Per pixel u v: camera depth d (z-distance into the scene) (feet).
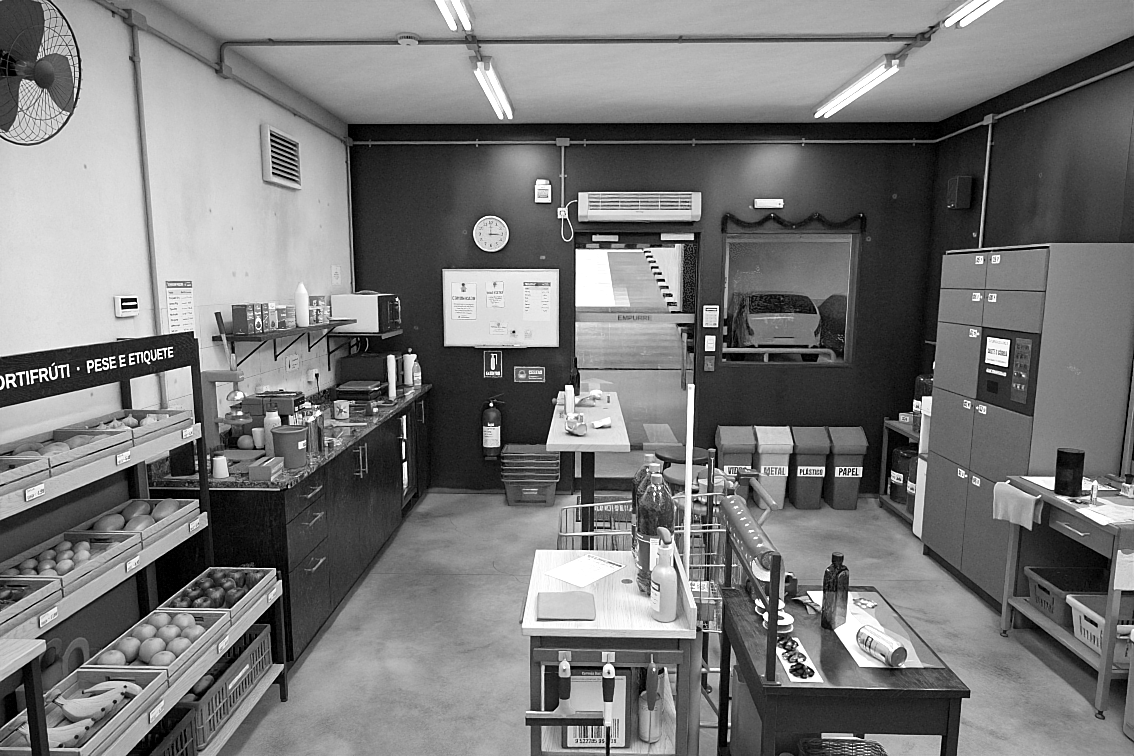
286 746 8.874
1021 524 10.802
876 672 6.005
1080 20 10.631
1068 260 11.033
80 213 8.509
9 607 6.313
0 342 7.360
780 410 18.690
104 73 8.914
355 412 14.818
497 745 8.904
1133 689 8.964
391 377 16.736
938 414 14.357
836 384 18.549
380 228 18.314
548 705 6.790
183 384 10.713
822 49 12.011
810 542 15.779
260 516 9.883
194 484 9.831
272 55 12.419
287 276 14.412
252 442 11.436
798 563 14.615
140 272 9.661
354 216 18.290
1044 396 11.344
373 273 18.485
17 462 6.719
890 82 14.019
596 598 6.552
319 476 11.124
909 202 17.841
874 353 18.405
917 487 15.991
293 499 10.138
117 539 8.130
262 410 11.611
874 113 16.654
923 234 17.942
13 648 5.385
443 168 18.053
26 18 6.503
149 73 9.829
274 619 10.098
